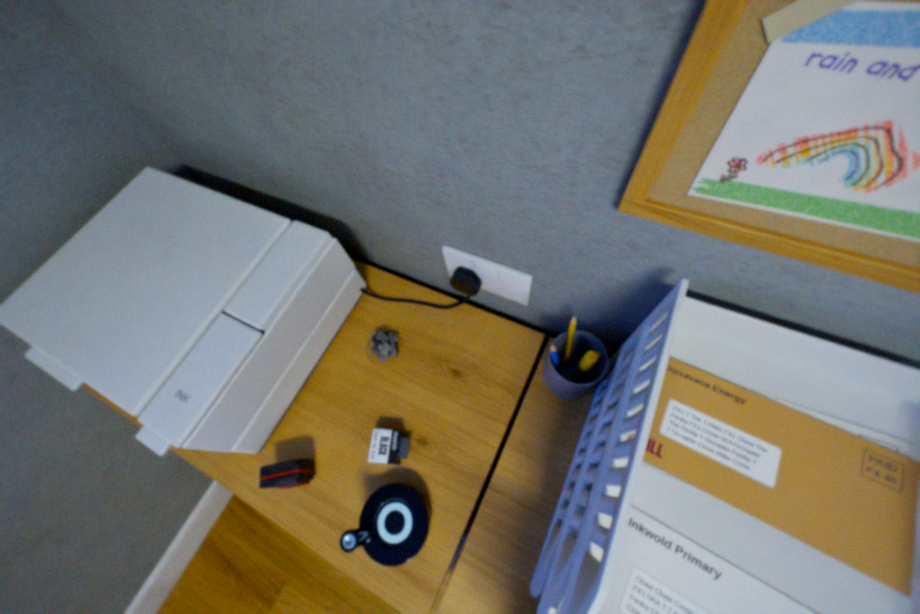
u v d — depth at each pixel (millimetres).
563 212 373
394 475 543
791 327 366
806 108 199
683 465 330
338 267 579
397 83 328
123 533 951
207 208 585
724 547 304
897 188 212
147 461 938
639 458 271
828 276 297
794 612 281
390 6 270
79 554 864
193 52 425
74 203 630
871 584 284
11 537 726
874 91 181
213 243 551
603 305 491
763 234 272
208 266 532
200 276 526
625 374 406
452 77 297
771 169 234
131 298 523
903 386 318
